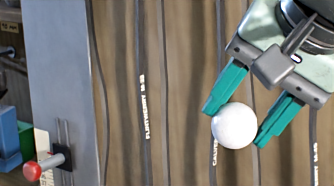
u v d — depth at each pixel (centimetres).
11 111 133.3
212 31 99.7
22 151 161.8
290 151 97.0
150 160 109.6
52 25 118.3
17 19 132.3
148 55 108.0
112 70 113.4
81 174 123.8
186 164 109.1
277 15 60.1
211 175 102.0
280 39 60.2
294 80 62.2
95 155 120.2
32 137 163.3
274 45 53.8
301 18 57.5
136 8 102.7
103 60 114.1
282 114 65.9
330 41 58.1
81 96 118.5
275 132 67.3
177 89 106.3
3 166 133.4
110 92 115.0
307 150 95.3
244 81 98.6
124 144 116.2
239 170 103.2
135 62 110.0
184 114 106.7
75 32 115.4
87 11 108.8
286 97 64.9
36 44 122.0
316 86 62.0
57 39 118.5
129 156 116.2
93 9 112.5
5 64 165.9
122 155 117.1
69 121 122.0
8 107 133.7
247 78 94.1
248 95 94.6
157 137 111.3
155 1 104.4
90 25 109.2
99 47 113.8
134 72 110.7
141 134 113.2
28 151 163.2
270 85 53.7
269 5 61.2
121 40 110.6
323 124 92.7
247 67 64.7
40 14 119.4
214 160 101.5
